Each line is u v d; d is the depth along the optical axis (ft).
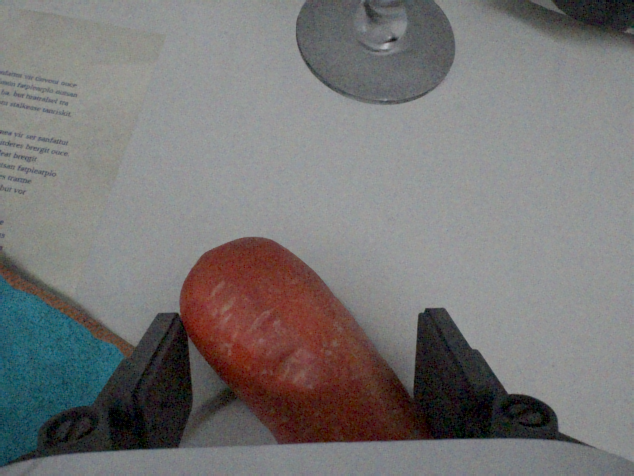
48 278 0.514
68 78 0.608
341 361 0.384
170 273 0.531
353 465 0.201
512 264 0.578
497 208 0.604
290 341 0.380
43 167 0.560
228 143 0.599
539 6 0.745
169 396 0.380
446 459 0.205
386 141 0.624
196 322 0.400
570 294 0.571
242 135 0.605
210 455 0.207
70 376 0.458
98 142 0.580
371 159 0.611
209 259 0.415
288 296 0.396
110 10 0.656
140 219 0.550
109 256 0.531
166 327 0.401
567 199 0.620
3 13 0.635
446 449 0.211
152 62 0.630
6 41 0.619
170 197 0.564
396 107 0.645
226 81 0.632
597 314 0.565
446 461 0.204
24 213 0.538
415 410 0.408
